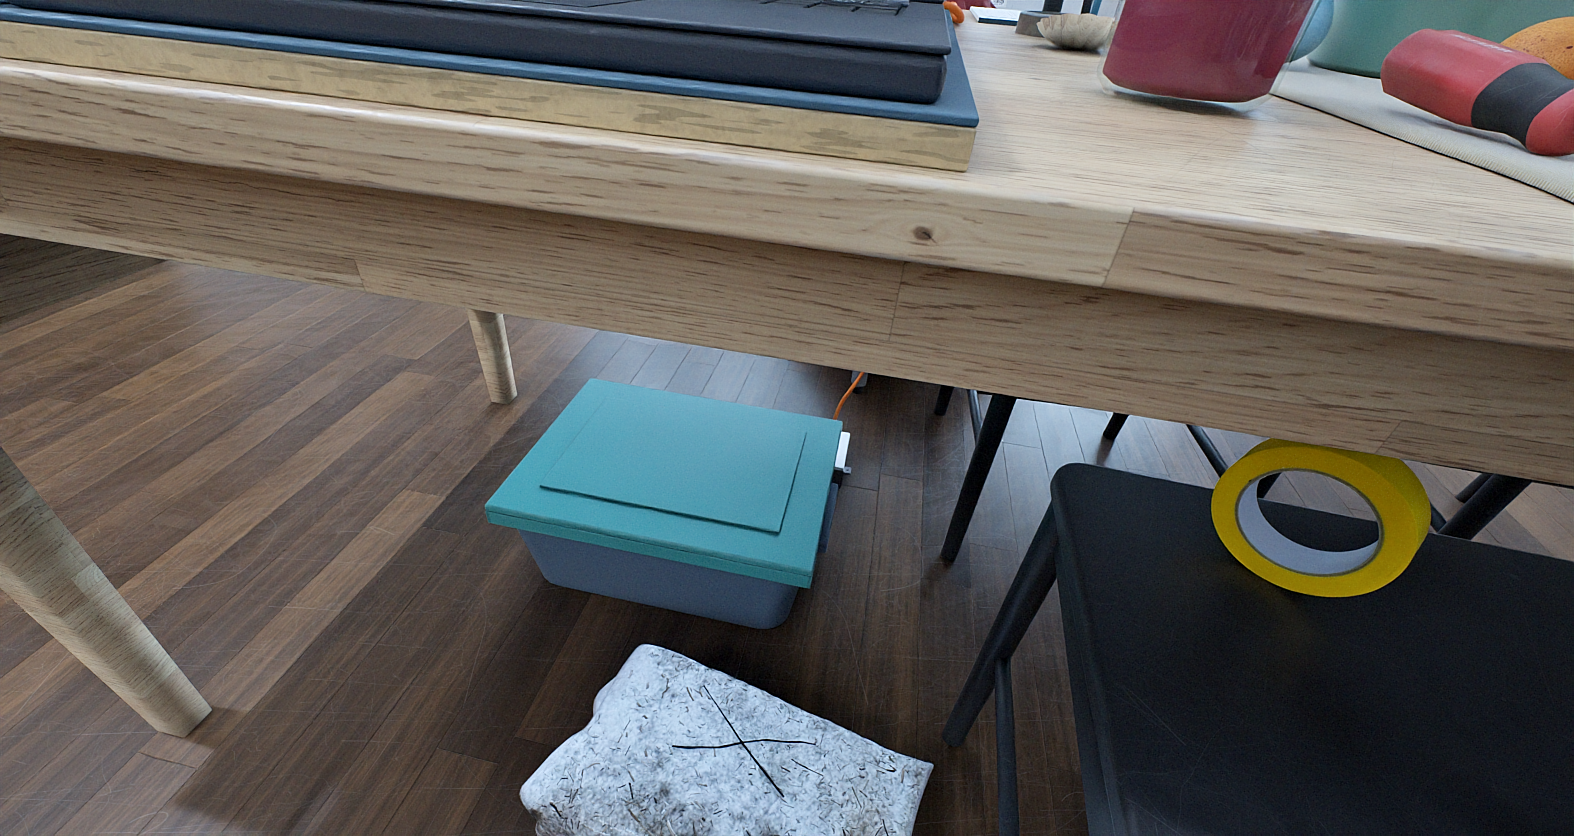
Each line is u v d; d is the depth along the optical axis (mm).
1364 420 254
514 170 203
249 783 739
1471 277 166
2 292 614
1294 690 398
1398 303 173
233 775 745
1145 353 257
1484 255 163
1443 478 1360
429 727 804
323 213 298
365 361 1458
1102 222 177
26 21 220
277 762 759
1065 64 427
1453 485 1342
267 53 209
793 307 276
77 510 1051
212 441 1208
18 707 791
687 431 1016
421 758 773
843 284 266
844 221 191
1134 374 263
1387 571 411
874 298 266
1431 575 485
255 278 1751
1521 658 428
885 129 185
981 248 187
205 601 929
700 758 671
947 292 259
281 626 904
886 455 1303
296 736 785
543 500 878
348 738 787
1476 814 344
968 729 799
